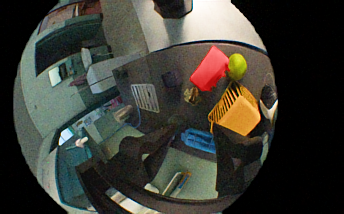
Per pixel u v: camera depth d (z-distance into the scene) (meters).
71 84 1.196
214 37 0.172
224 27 0.106
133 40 1.200
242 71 0.075
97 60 1.578
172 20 0.239
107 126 0.721
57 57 1.640
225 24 0.092
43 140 0.632
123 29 1.168
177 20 0.225
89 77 1.073
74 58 1.164
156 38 0.352
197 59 0.183
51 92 0.912
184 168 0.265
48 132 0.844
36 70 0.471
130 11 0.822
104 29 1.481
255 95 0.074
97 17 1.117
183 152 0.340
